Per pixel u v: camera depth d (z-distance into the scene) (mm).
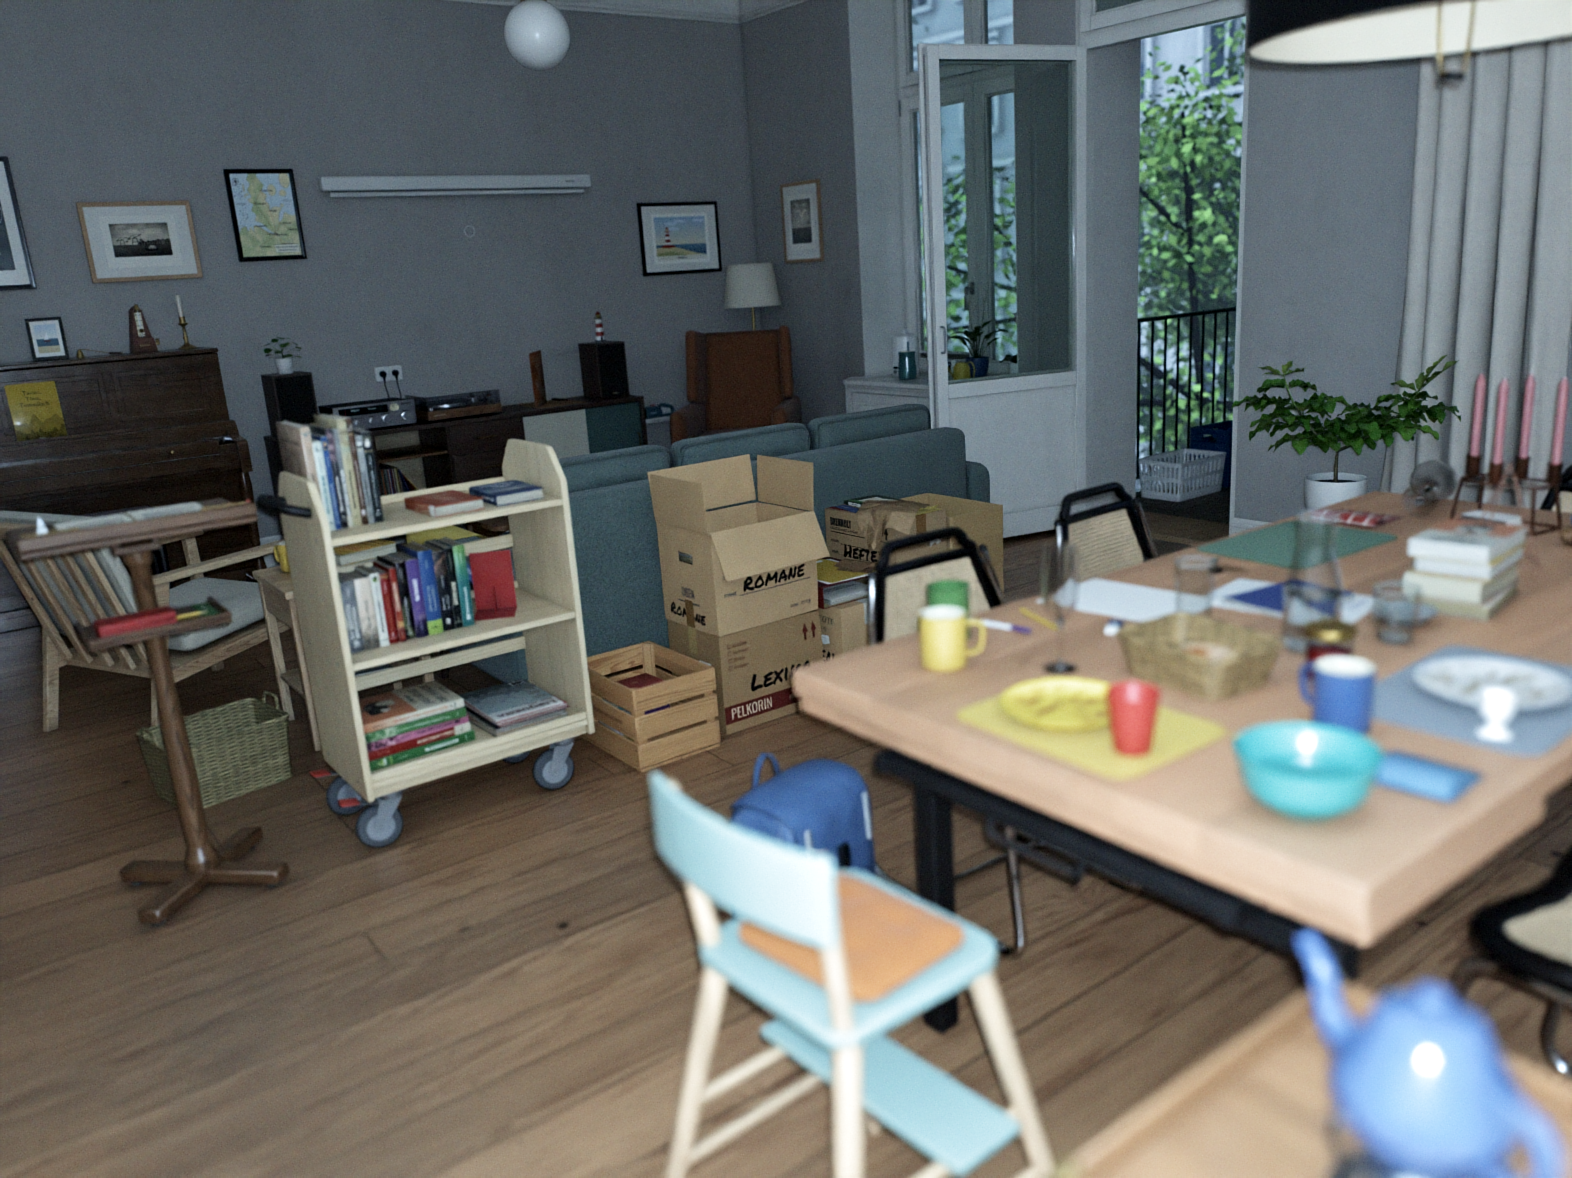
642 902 2840
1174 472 6771
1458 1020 880
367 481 3074
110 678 4803
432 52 6657
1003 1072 1621
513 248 7130
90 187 5797
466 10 6729
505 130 6980
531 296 7250
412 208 6735
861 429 4730
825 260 7599
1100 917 2656
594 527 3889
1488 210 4290
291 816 3428
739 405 7772
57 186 5716
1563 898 1780
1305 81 4921
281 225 6327
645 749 3574
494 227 7039
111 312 5939
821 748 3674
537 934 2730
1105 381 6335
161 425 5869
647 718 3560
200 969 2673
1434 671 1870
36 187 5667
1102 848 1666
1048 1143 1996
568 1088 2205
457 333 7013
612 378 7285
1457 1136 846
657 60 7487
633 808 3342
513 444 3477
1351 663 1729
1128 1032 2264
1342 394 5068
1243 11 5094
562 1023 2398
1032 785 1690
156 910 2847
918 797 2190
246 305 6304
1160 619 2035
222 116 6087
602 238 7467
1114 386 6387
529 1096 2190
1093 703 1847
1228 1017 2289
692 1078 1672
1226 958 2476
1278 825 1454
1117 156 6091
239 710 3811
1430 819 1445
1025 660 2092
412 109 6644
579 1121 2117
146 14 5815
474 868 3056
